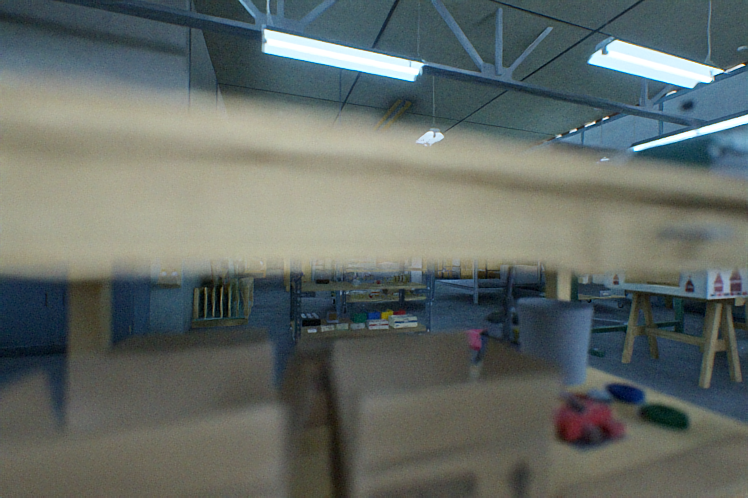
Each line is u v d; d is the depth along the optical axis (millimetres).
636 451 770
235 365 647
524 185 409
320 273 10275
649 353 2417
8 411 449
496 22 3040
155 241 290
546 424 542
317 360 862
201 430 385
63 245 270
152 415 589
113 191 281
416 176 366
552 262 431
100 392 569
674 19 3136
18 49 2430
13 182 260
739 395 1713
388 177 359
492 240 402
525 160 361
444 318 3596
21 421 468
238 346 654
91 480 357
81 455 347
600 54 2496
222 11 3097
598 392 1036
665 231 484
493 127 5912
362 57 2569
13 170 260
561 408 936
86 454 349
